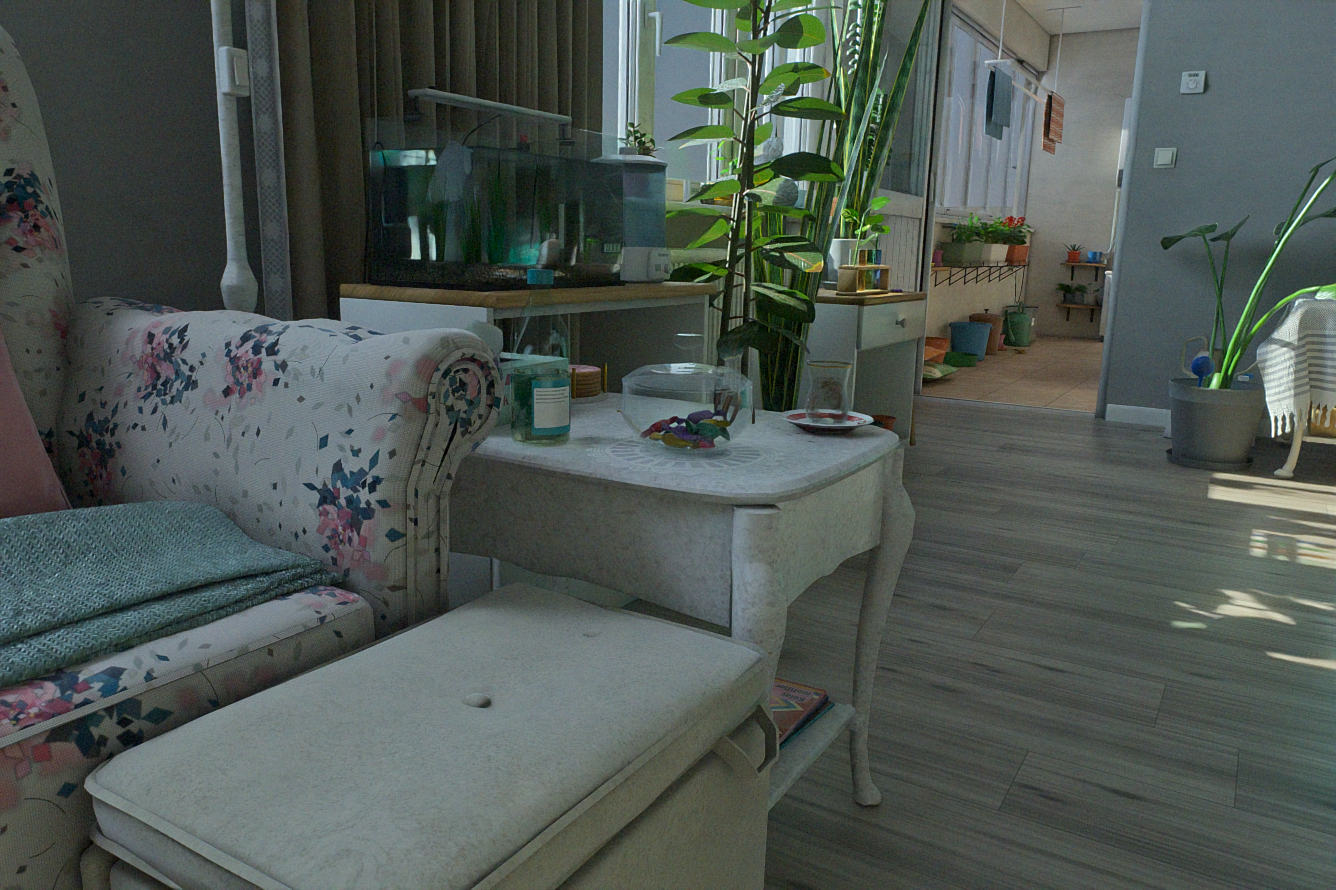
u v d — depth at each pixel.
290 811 0.595
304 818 0.588
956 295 6.982
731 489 0.919
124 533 0.892
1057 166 8.594
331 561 0.919
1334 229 3.883
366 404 0.904
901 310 3.101
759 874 0.893
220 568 0.848
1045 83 8.537
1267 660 1.830
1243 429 3.400
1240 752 1.488
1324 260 3.917
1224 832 1.280
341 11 1.663
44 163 1.154
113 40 1.646
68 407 1.145
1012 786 1.378
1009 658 1.812
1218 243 4.100
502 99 2.044
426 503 0.910
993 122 6.549
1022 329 7.770
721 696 0.773
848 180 2.780
